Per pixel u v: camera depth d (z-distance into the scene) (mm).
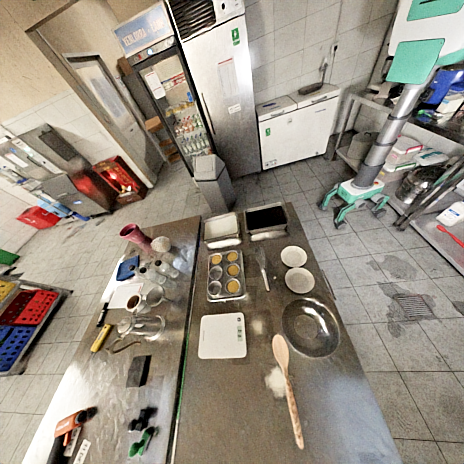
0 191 3466
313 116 2060
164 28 1442
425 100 1214
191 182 3241
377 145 1143
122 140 2931
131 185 3170
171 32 1463
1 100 2256
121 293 903
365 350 1075
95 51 2702
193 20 1424
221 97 1780
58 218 3947
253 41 1906
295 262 754
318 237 1688
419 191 1336
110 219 3245
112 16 3298
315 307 584
